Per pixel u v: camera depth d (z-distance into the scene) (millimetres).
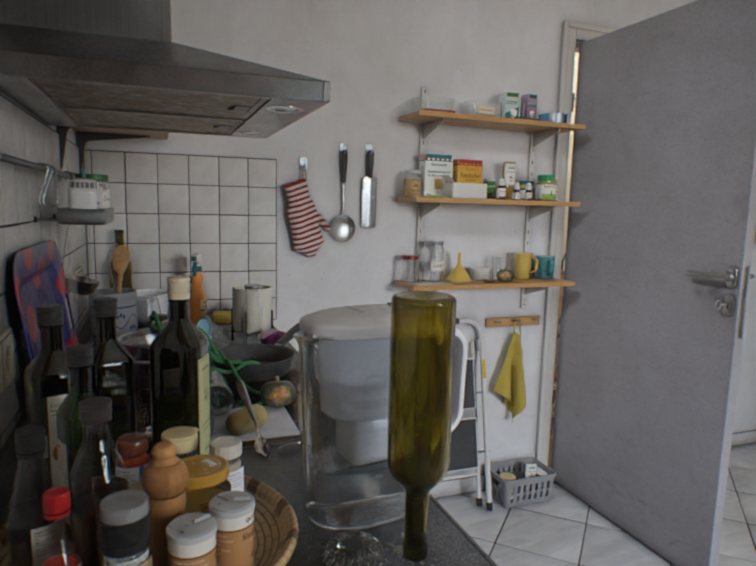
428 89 2302
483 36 2356
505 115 2323
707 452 1960
